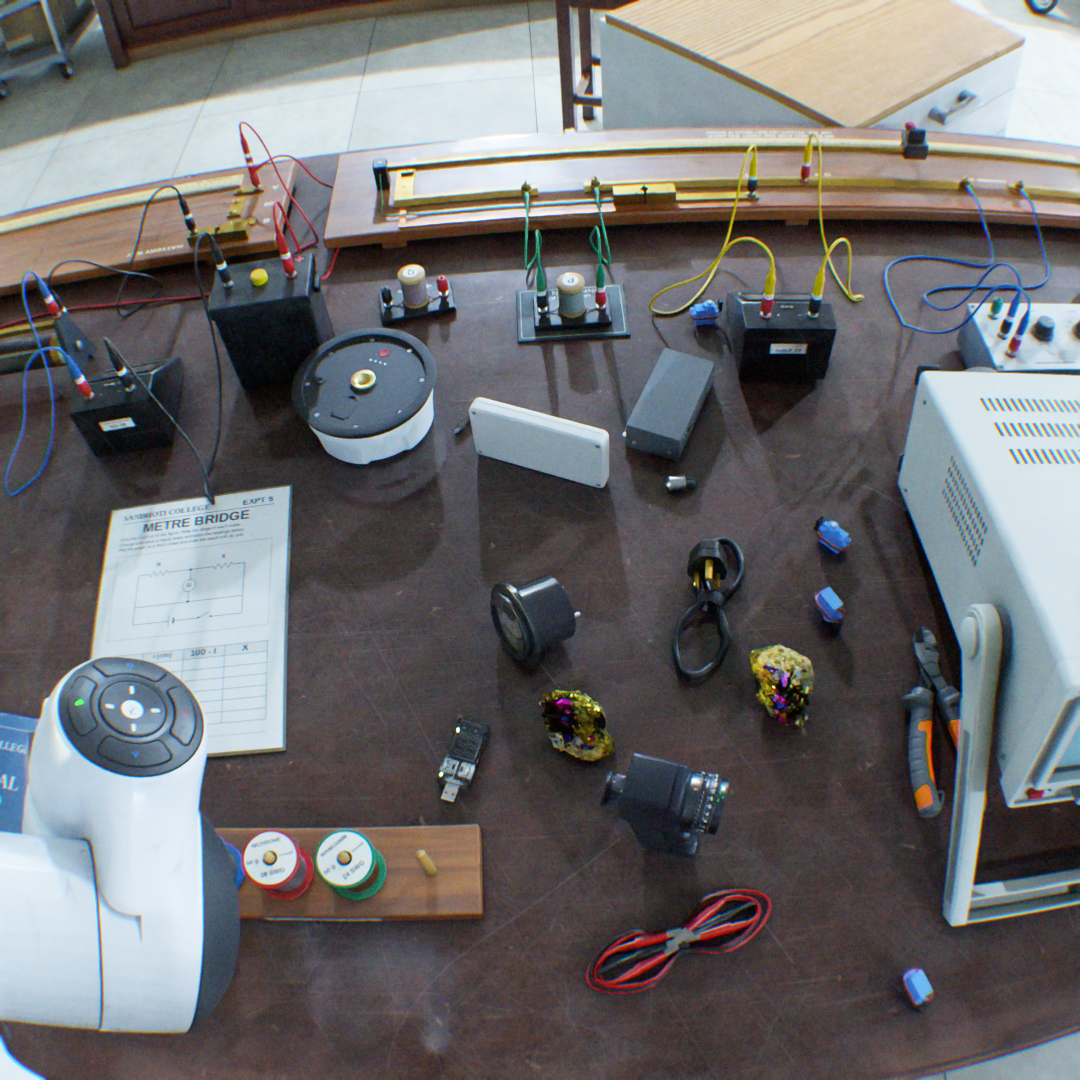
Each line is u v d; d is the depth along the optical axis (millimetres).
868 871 751
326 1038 698
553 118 2898
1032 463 747
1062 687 572
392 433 976
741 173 1113
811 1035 678
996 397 825
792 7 1792
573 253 1189
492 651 889
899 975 698
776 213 1181
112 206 1277
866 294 1126
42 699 880
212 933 393
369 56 3231
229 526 981
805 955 717
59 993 345
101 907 367
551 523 964
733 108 1697
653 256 1179
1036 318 1005
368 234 1189
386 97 3043
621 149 1207
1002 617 672
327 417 976
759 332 989
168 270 1231
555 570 933
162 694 418
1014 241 1182
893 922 724
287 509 989
